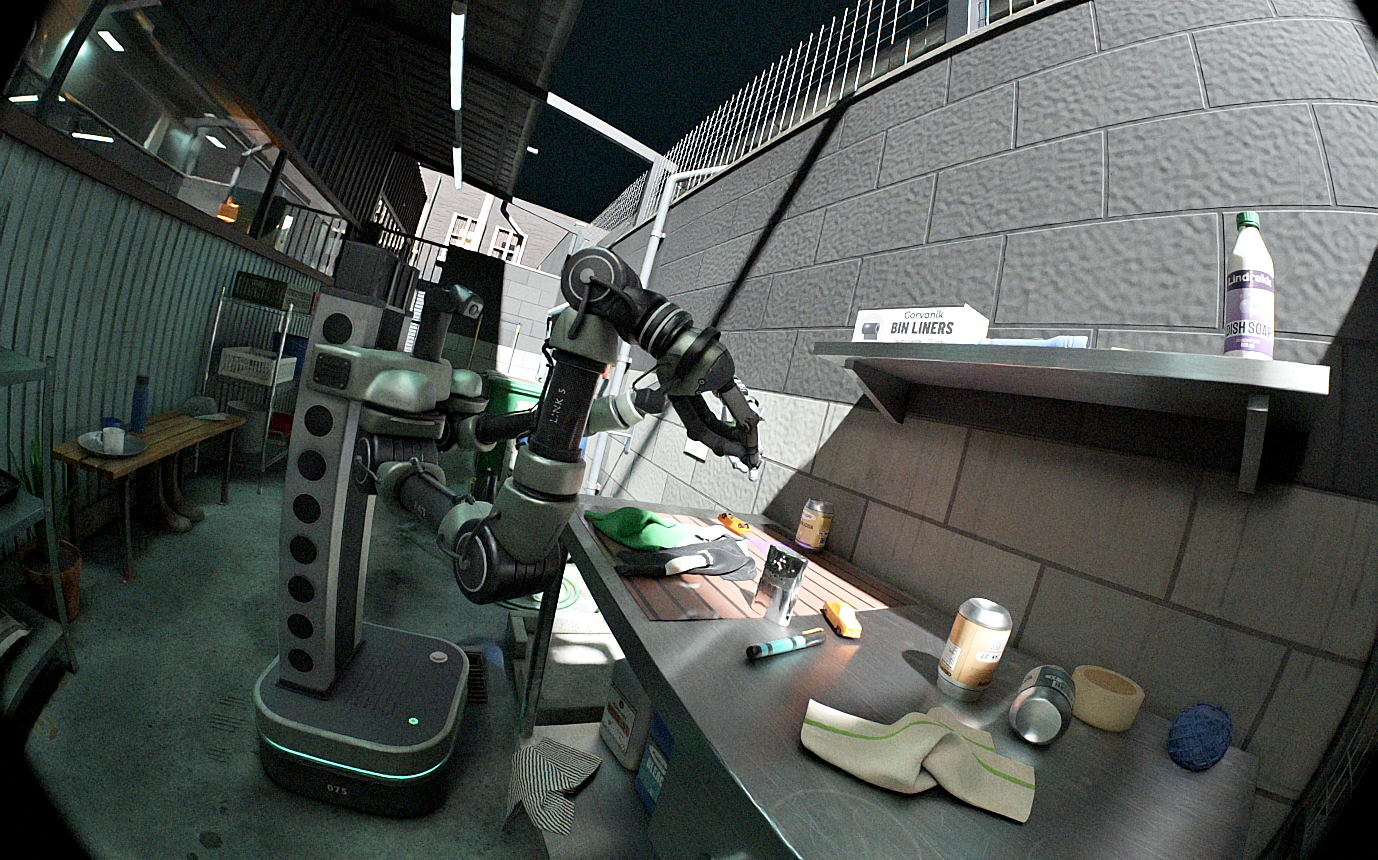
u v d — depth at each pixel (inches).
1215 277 18.70
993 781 12.17
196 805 18.83
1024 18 31.38
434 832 30.01
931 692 18.52
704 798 12.96
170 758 21.12
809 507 39.06
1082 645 21.73
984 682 17.75
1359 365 10.63
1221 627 15.27
